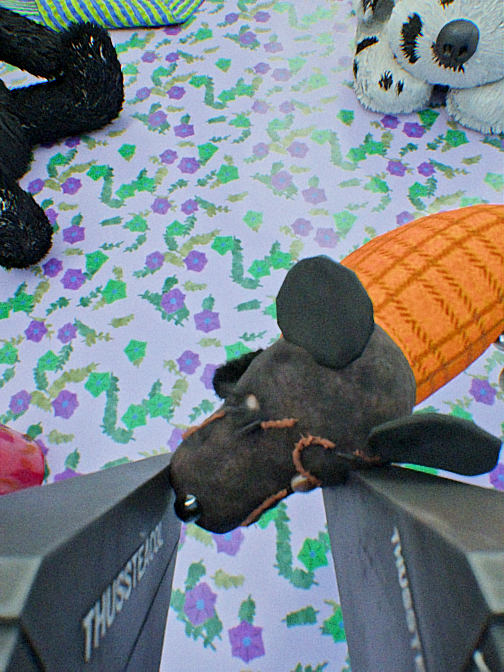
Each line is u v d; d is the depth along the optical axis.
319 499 0.253
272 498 0.100
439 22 0.310
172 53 0.428
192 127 0.384
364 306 0.077
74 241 0.340
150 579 0.084
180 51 0.429
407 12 0.318
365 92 0.365
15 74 0.430
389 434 0.084
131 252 0.333
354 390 0.090
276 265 0.321
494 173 0.344
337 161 0.359
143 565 0.079
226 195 0.350
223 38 0.434
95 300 0.317
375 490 0.073
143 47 0.435
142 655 0.078
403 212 0.334
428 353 0.117
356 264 0.129
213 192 0.352
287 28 0.434
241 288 0.314
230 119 0.386
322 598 0.233
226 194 0.351
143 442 0.273
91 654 0.053
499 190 0.337
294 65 0.411
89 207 0.354
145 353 0.298
